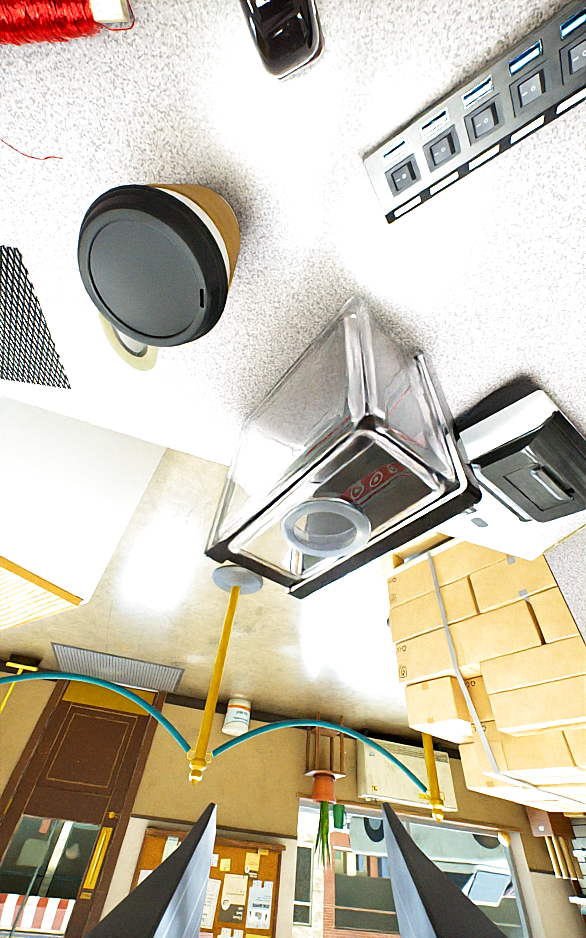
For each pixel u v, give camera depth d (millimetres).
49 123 211
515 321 263
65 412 353
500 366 286
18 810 3214
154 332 179
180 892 124
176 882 124
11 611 1021
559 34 160
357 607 2459
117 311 174
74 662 3686
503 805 4552
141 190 147
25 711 3650
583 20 158
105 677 3935
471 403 310
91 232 151
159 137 211
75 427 1140
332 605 2469
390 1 171
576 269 238
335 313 269
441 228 229
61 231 248
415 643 1609
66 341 303
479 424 293
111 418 353
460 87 178
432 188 201
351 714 4130
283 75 174
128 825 3376
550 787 1287
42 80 199
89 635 3190
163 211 146
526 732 1196
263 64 166
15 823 3160
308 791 3990
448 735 1513
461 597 1536
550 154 202
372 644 2833
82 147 217
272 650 3077
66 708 3769
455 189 216
